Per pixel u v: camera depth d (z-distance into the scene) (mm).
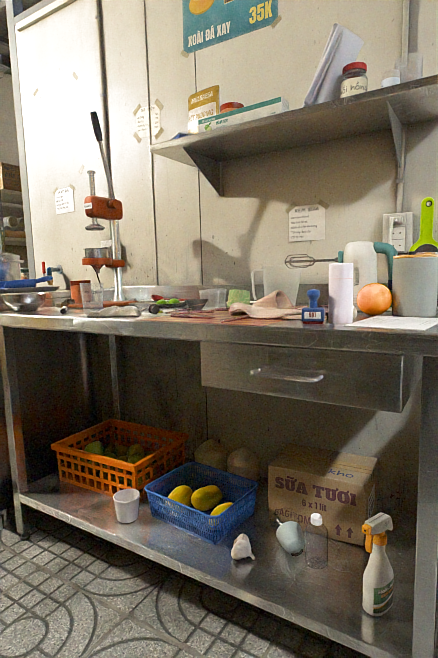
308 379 811
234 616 1194
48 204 2169
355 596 1009
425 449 772
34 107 2133
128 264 1925
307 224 1454
